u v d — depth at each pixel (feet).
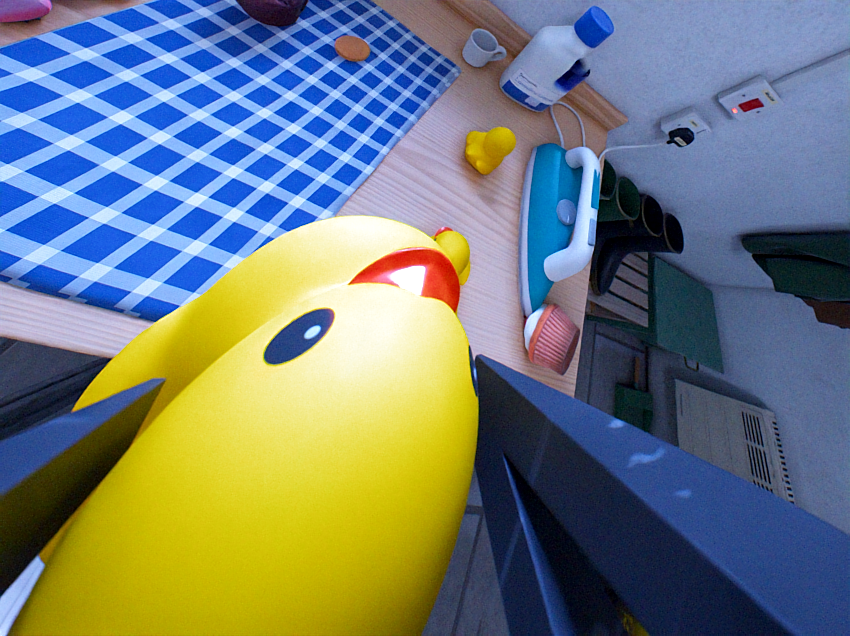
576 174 1.568
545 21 1.818
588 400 4.125
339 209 1.032
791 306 3.977
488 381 0.186
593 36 1.349
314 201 0.992
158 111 0.860
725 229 3.257
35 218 0.664
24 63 0.750
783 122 1.895
